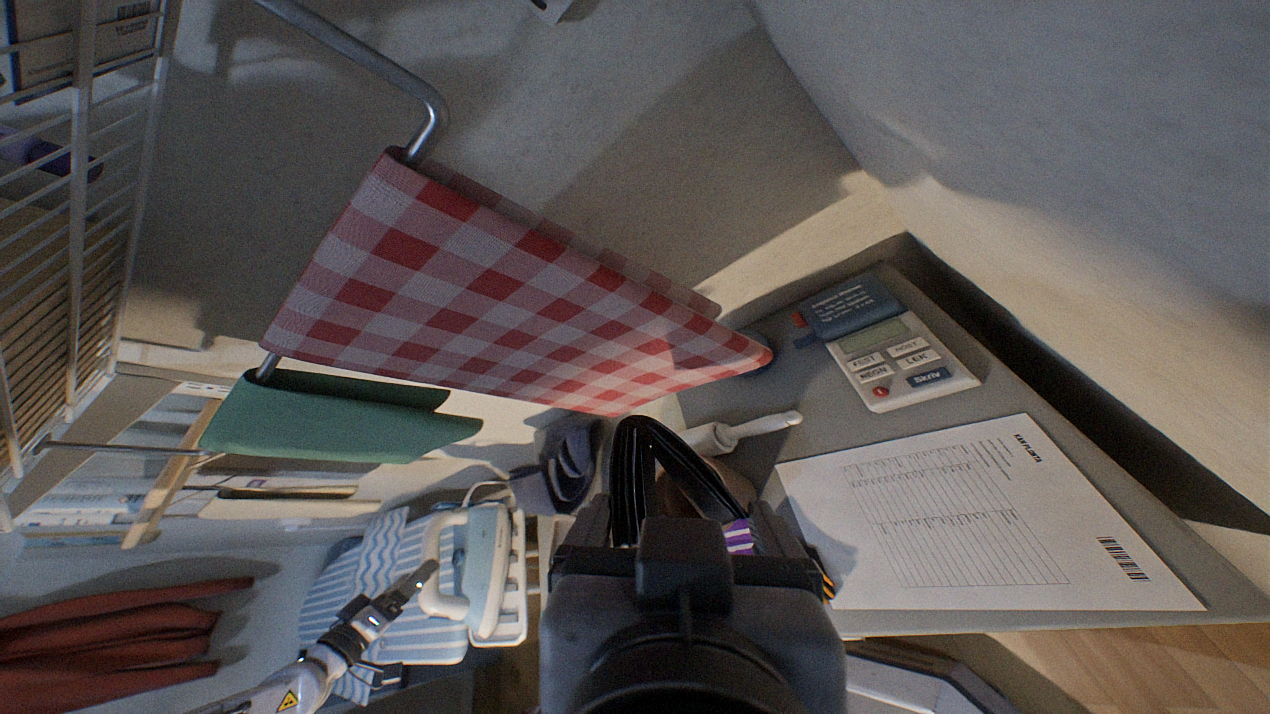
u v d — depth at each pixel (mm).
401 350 317
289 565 1763
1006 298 369
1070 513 330
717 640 117
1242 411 181
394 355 322
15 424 325
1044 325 339
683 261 487
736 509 238
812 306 517
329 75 274
